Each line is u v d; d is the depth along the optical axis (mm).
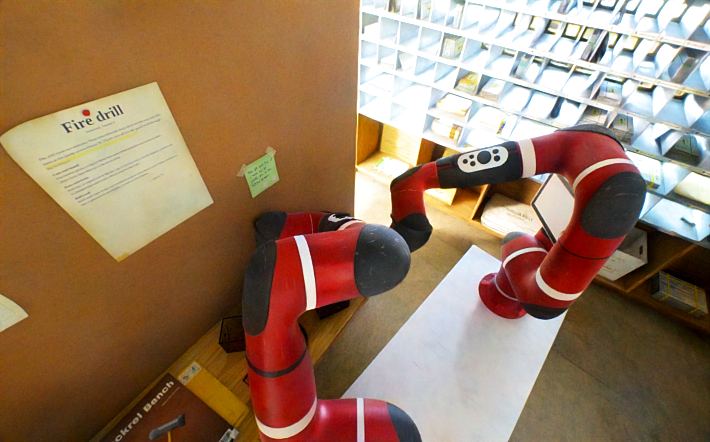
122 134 483
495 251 2359
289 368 410
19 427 555
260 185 804
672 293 2014
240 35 576
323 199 1135
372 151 3015
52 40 375
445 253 2309
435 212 2615
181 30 489
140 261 612
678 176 1580
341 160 1117
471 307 1148
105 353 639
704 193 1624
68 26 381
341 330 924
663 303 2045
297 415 466
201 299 815
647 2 1318
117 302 609
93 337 599
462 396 935
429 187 736
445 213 2615
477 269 1273
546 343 1072
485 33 1678
